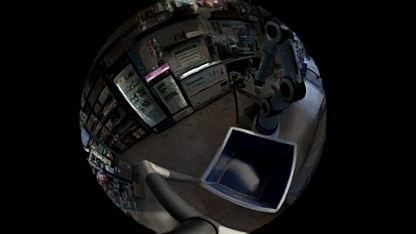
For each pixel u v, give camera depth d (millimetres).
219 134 1421
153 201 788
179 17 864
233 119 1533
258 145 588
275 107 358
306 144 584
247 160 806
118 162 964
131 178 1040
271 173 551
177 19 929
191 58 1782
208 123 1676
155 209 662
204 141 1425
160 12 602
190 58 1773
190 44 1550
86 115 676
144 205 697
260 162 724
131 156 1723
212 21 1248
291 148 359
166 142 1690
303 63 1122
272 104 378
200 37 1503
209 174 489
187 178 267
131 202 566
